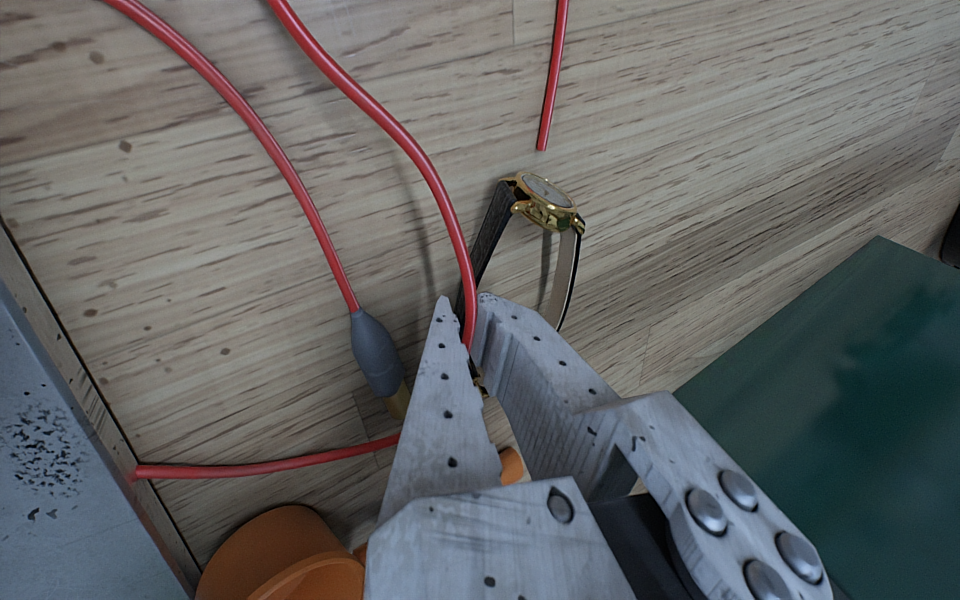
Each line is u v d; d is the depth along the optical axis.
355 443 0.160
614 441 0.071
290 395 0.136
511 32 0.115
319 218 0.109
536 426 0.094
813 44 0.176
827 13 0.171
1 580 0.109
